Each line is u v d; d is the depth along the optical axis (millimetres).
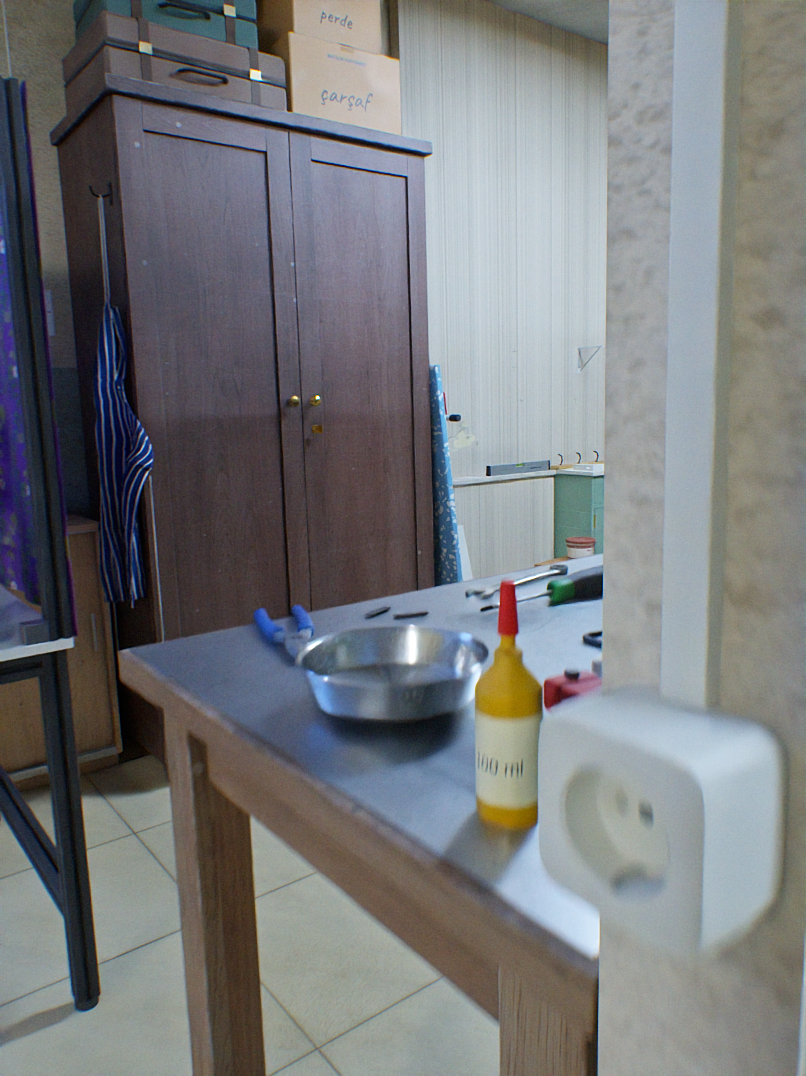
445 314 3487
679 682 266
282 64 2487
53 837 2201
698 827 225
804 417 232
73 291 2600
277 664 743
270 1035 1484
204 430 2395
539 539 3866
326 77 2601
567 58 3751
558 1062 398
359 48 2720
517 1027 421
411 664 694
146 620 2411
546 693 596
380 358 2743
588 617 872
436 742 562
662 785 233
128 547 2250
